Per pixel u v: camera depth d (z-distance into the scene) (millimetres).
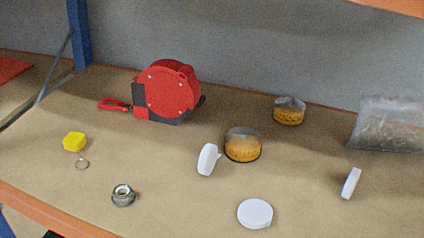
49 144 627
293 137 665
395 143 650
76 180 551
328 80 760
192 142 647
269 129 685
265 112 736
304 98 806
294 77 787
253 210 496
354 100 761
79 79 847
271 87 822
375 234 463
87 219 484
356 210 506
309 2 682
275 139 659
